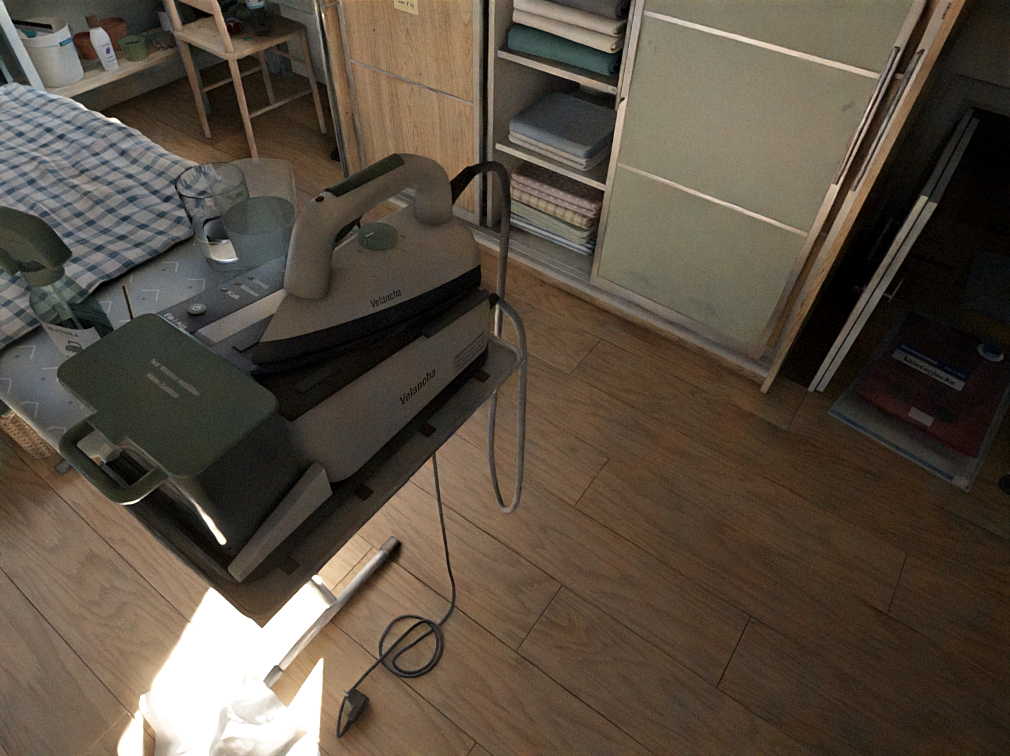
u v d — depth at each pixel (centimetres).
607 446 175.6
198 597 144.9
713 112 149.7
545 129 194.3
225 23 244.2
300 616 142.7
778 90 138.2
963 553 156.3
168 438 48.6
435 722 129.1
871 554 155.8
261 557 56.0
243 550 55.3
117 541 153.5
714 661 138.2
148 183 97.6
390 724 128.6
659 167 167.0
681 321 193.9
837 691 134.5
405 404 64.2
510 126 198.9
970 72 164.9
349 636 140.5
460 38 182.9
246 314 61.6
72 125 109.1
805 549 156.3
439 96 201.1
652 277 190.7
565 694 133.2
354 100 224.9
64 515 157.7
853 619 144.9
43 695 130.2
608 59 168.0
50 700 129.6
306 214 51.0
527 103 209.8
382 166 54.9
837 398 189.0
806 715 131.3
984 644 141.6
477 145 203.5
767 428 180.9
